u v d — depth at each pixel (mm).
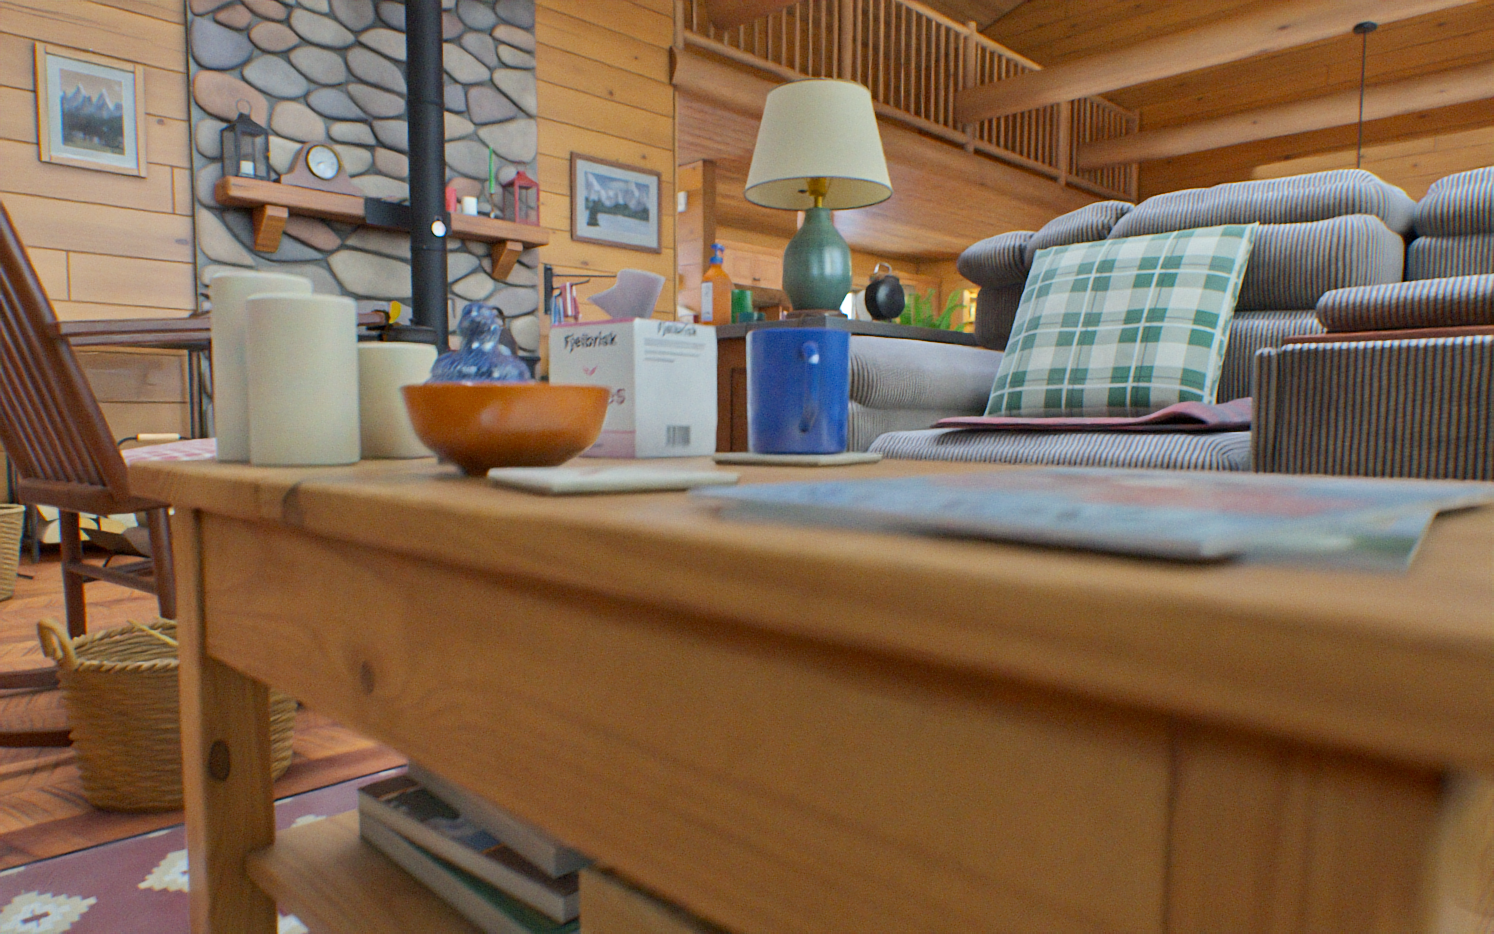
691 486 481
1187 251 1742
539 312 5098
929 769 294
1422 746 179
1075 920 262
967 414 1952
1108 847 255
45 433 1571
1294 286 1721
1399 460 1115
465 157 4700
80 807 1249
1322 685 190
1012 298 2250
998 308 2275
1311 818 215
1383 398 1125
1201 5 9650
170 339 1918
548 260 5120
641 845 395
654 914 519
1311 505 322
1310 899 216
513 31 4839
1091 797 257
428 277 4152
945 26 7642
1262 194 1802
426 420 566
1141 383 1668
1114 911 255
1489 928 298
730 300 2398
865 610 268
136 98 3754
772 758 340
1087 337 1773
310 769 1386
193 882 818
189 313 3942
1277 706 196
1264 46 6228
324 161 4081
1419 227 1763
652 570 332
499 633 464
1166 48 6582
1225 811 228
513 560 394
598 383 885
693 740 369
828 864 324
